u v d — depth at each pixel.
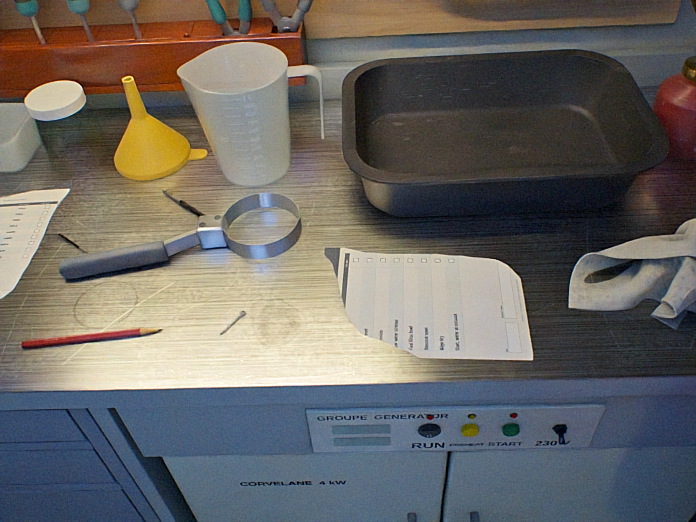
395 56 0.906
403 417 0.658
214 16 0.806
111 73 0.848
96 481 0.784
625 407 0.652
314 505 0.857
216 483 0.811
